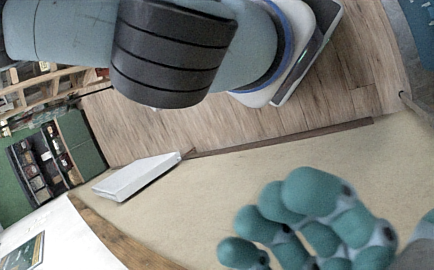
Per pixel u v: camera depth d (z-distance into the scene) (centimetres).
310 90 88.0
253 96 39.7
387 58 59.6
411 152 38.7
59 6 11.0
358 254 5.4
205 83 19.7
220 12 14.6
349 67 72.4
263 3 26.0
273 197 8.3
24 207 201.7
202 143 146.6
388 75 62.1
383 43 58.1
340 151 63.4
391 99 64.8
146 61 15.1
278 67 29.4
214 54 17.0
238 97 41.9
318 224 7.9
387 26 53.6
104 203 121.7
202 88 20.3
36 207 218.5
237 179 81.8
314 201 6.5
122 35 14.3
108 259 53.0
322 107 87.6
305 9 26.8
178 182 108.1
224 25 14.9
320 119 90.5
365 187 40.0
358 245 5.7
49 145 263.9
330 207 6.6
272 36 24.9
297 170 7.5
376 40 59.6
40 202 215.3
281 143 99.4
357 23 61.7
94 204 128.5
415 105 43.8
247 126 118.1
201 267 39.9
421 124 45.5
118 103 200.8
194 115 139.8
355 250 5.9
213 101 125.2
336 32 69.3
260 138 116.1
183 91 18.5
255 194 64.2
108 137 258.6
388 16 41.4
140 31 13.4
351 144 63.5
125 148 234.4
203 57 16.3
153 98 17.7
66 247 68.7
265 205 8.4
